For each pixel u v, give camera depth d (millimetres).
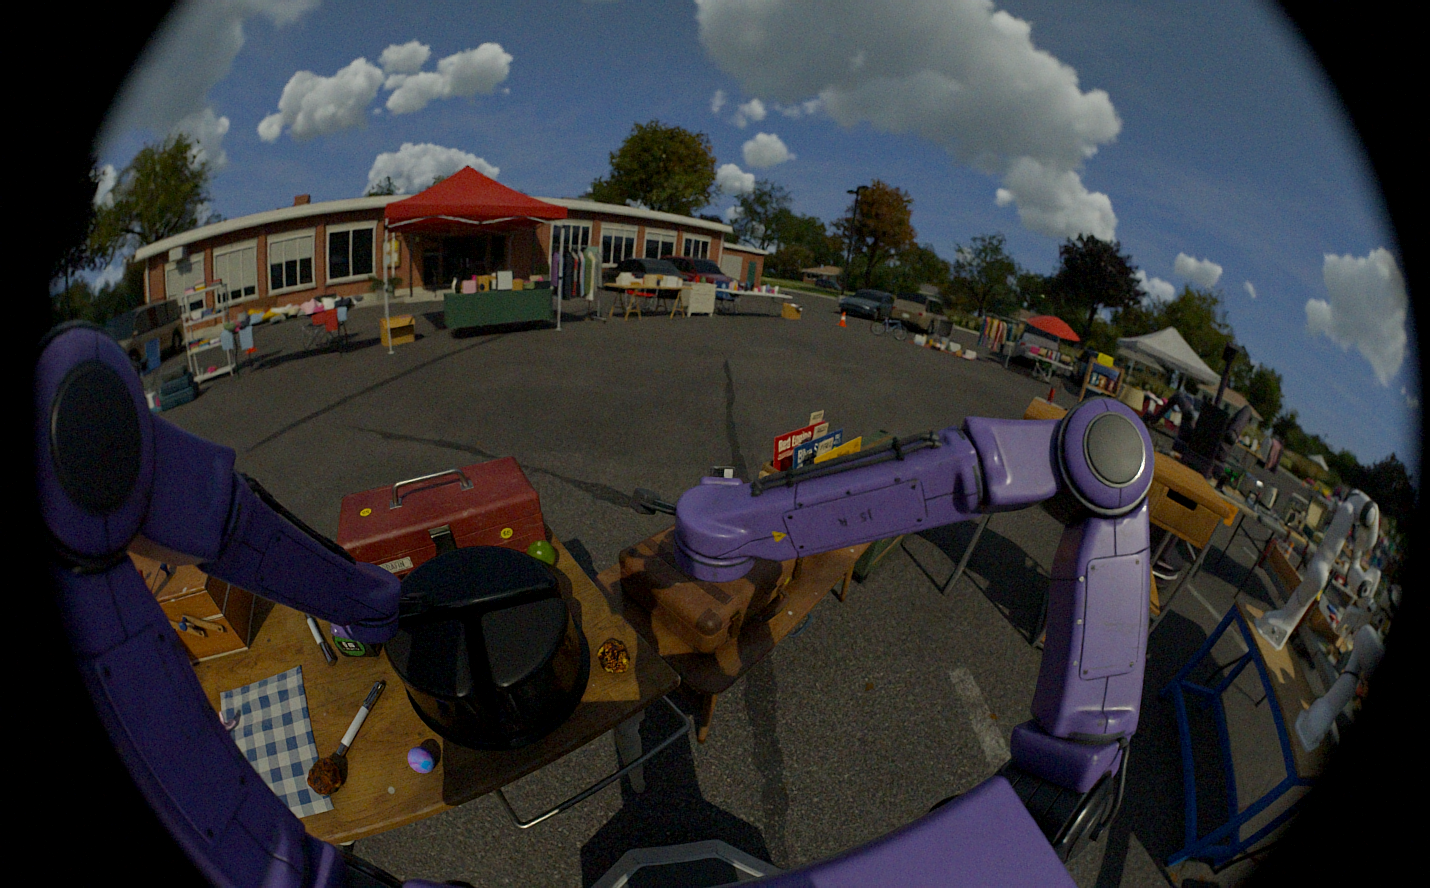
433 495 549
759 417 3597
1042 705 175
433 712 290
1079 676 155
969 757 836
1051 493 217
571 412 3182
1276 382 19495
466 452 2316
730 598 835
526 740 341
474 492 584
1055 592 214
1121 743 110
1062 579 206
